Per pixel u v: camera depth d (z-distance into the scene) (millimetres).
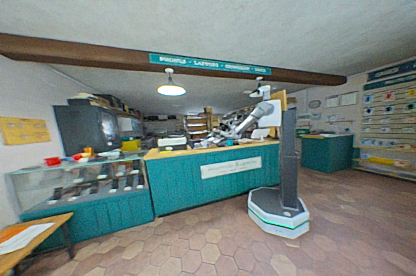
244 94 3128
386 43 1403
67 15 852
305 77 2051
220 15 923
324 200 1521
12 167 996
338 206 1402
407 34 1269
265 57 1545
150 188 1369
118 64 1260
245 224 1227
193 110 5805
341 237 1032
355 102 2337
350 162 2453
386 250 913
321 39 1266
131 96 2894
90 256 1000
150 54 1279
